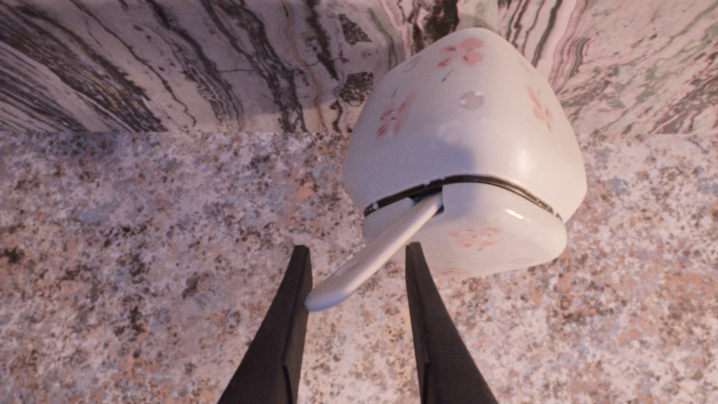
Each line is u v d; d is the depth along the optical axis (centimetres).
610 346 27.9
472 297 29.0
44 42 22.6
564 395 27.3
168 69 24.7
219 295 29.9
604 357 27.7
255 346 10.4
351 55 23.0
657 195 30.0
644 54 22.2
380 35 21.3
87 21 20.9
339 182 31.4
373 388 28.0
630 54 22.2
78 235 31.4
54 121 31.8
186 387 28.6
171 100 28.2
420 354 10.7
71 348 29.5
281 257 30.3
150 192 31.9
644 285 28.6
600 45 21.6
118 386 28.8
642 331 28.0
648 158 30.7
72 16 20.6
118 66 24.6
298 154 32.0
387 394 27.8
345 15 20.0
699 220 29.5
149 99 28.2
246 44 22.3
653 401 27.0
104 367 29.1
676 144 30.8
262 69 24.5
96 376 29.0
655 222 29.6
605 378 27.4
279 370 9.9
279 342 10.5
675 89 25.3
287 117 30.1
